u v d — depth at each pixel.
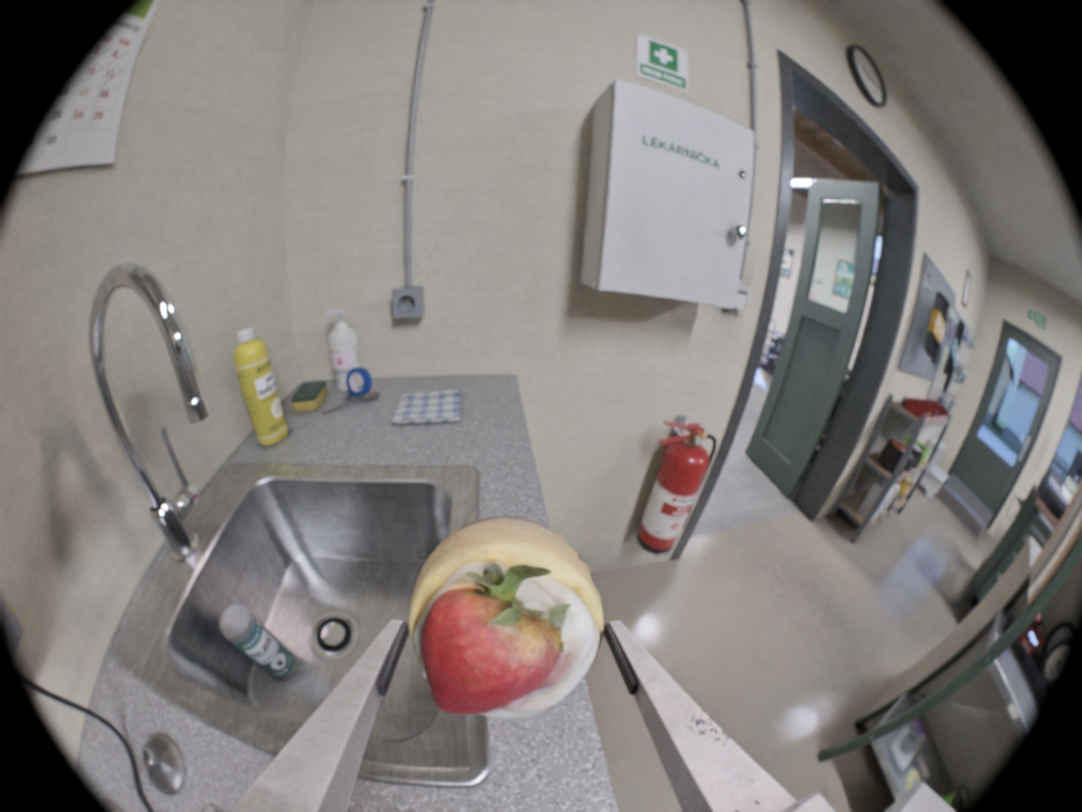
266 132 0.360
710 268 0.622
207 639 0.212
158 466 0.261
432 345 0.777
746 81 0.471
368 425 0.580
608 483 1.089
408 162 0.539
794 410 1.747
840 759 0.400
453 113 0.507
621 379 0.901
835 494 1.524
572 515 1.141
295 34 0.247
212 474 0.392
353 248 0.625
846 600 1.044
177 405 0.308
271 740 0.124
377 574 0.484
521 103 0.515
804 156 2.223
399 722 0.281
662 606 1.188
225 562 0.296
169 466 0.285
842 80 0.384
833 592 1.107
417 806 0.120
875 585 1.063
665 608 1.178
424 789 0.134
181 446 0.317
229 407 0.450
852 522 1.528
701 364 0.913
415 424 0.595
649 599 1.222
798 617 1.038
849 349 1.264
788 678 0.798
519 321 0.782
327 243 0.603
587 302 0.781
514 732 0.190
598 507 1.141
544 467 1.014
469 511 0.411
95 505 0.128
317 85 0.382
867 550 1.296
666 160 0.496
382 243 0.634
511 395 0.729
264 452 0.469
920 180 0.545
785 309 4.517
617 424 0.974
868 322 1.138
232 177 0.323
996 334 0.917
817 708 0.638
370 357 0.763
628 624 1.121
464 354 0.802
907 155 0.492
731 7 0.313
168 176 0.174
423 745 0.167
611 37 0.422
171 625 0.163
